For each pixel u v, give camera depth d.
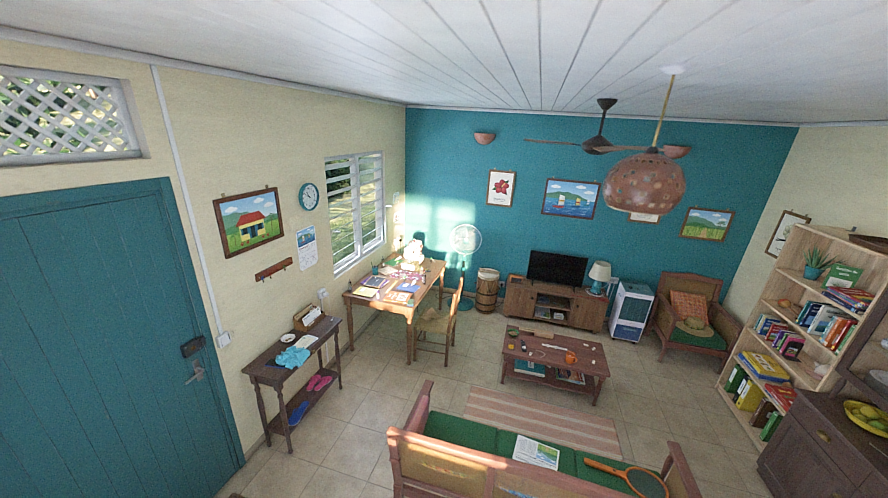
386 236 4.307
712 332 3.712
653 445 2.777
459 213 4.587
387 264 4.158
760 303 3.046
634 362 3.781
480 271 4.458
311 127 2.591
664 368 3.713
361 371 3.396
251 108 2.036
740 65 1.002
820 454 2.098
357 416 2.879
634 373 3.606
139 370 1.641
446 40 0.919
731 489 2.463
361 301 3.399
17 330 1.214
